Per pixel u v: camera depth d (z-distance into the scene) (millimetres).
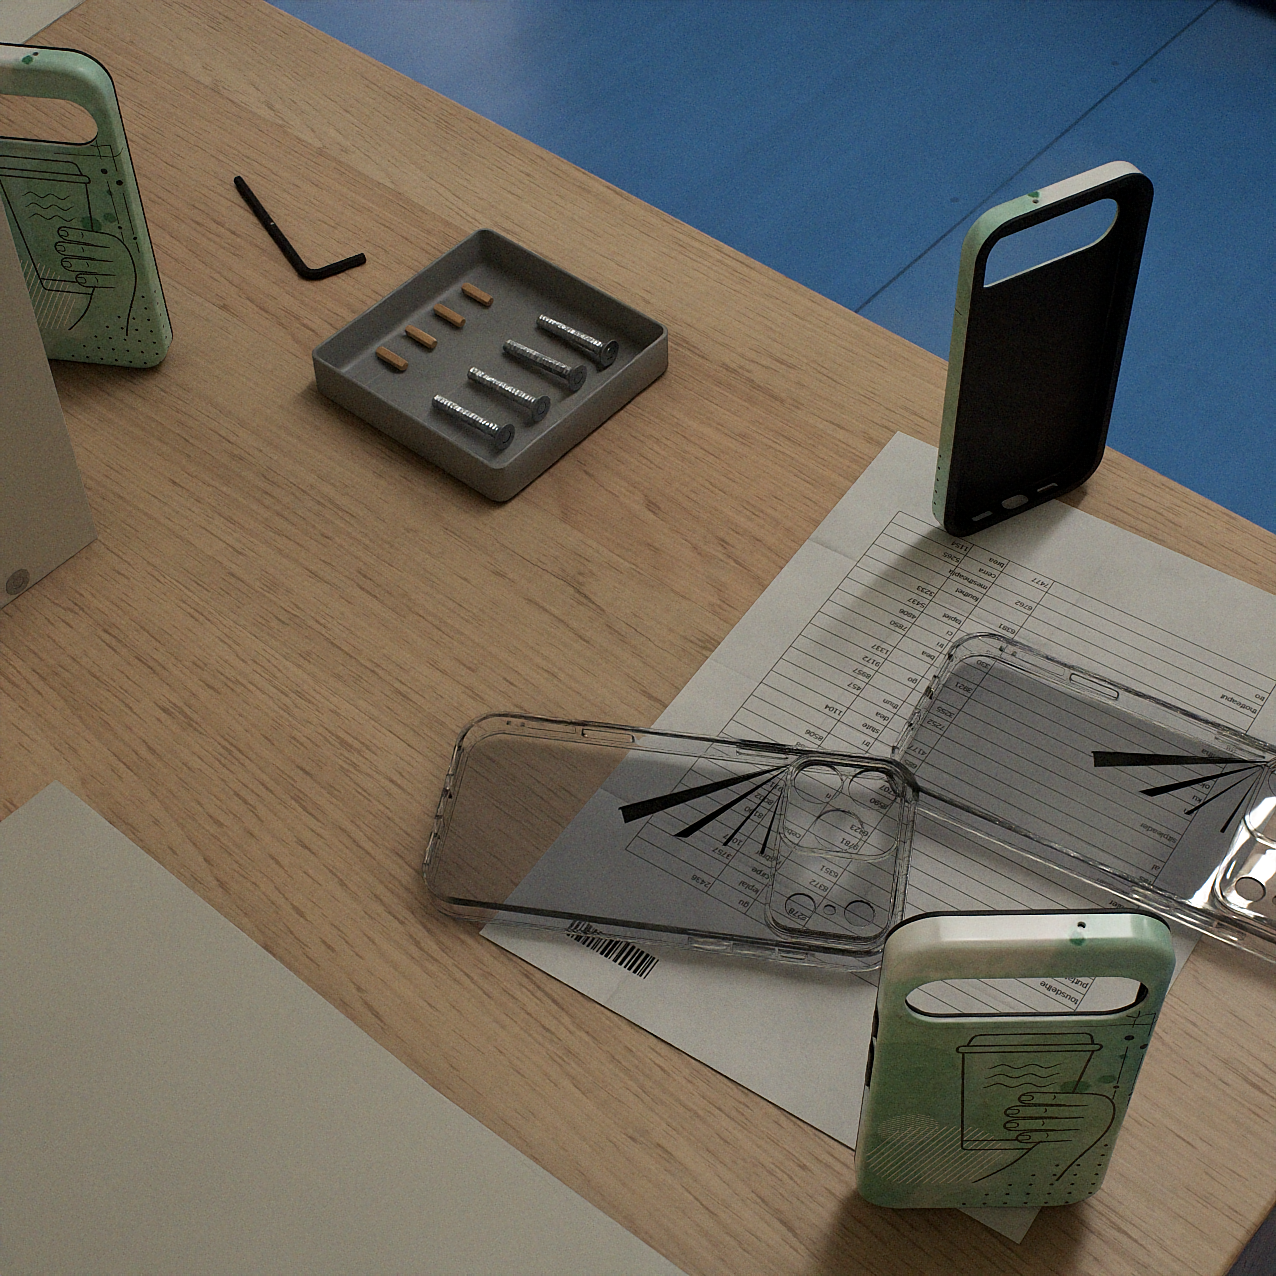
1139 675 847
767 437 933
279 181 1047
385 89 1093
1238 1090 734
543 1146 723
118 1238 671
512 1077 739
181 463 927
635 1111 731
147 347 951
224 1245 669
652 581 881
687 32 2487
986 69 2437
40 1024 719
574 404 943
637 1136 725
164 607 875
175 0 1144
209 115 1081
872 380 955
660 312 985
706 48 2467
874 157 2339
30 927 743
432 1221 674
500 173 1049
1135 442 2061
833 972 763
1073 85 2417
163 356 955
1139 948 585
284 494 914
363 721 837
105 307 936
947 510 874
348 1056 711
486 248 996
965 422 841
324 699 844
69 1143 692
